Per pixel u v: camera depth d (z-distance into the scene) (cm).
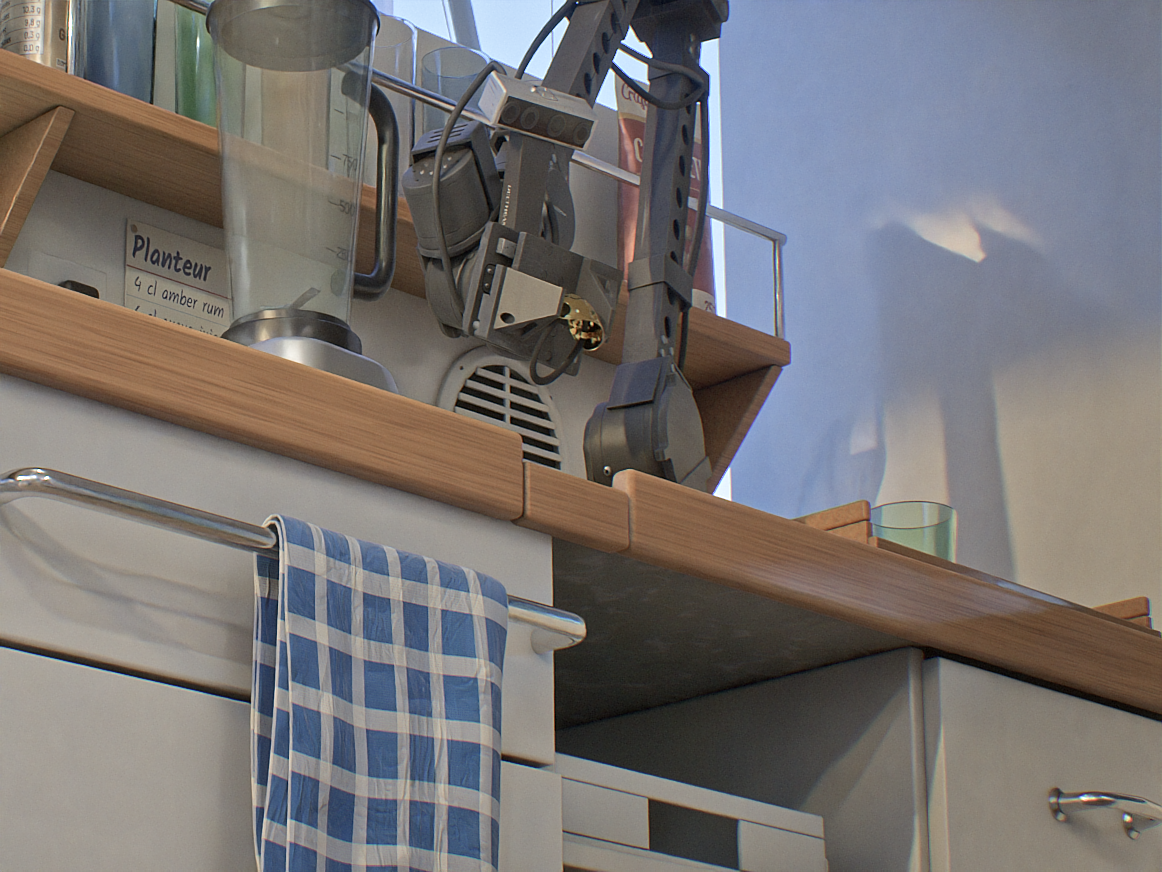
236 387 191.2
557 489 208.1
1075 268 298.1
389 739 188.3
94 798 180.2
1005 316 303.5
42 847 177.2
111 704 182.3
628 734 255.8
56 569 181.5
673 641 235.5
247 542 184.9
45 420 183.1
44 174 250.8
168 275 266.7
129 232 264.8
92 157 257.9
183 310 267.1
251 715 185.6
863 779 236.3
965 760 233.9
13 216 251.4
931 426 308.2
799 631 232.2
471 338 289.9
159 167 259.6
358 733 187.1
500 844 200.7
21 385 182.4
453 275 235.3
